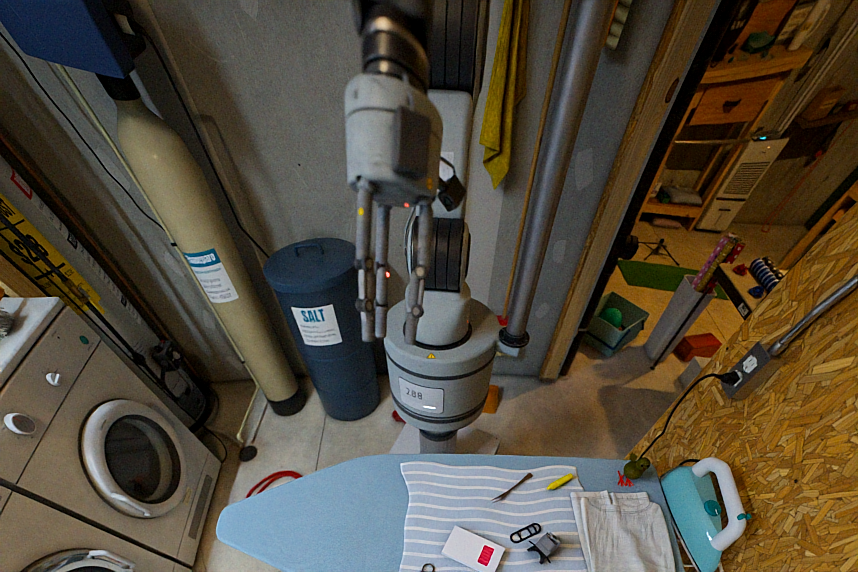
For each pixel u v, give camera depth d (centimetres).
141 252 121.6
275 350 150.9
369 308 33.0
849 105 240.1
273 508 67.6
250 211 112.0
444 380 78.3
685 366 209.6
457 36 37.5
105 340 119.8
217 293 115.6
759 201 287.7
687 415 78.6
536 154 93.7
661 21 77.1
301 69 81.5
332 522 66.5
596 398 195.0
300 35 77.6
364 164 23.7
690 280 169.4
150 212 109.2
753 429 59.6
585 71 35.2
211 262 104.7
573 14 75.6
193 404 173.9
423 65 21.2
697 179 274.1
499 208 113.9
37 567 79.7
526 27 76.0
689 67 80.1
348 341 138.9
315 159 98.4
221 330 163.2
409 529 65.8
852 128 255.9
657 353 204.0
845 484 43.6
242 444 181.1
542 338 173.1
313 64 80.8
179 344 168.4
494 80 78.0
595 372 203.4
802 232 298.1
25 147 96.6
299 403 185.3
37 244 92.5
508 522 66.6
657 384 201.6
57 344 82.4
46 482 83.1
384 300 37.0
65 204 106.8
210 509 166.5
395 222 119.4
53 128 92.8
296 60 80.4
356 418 185.0
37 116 91.5
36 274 94.9
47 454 82.9
